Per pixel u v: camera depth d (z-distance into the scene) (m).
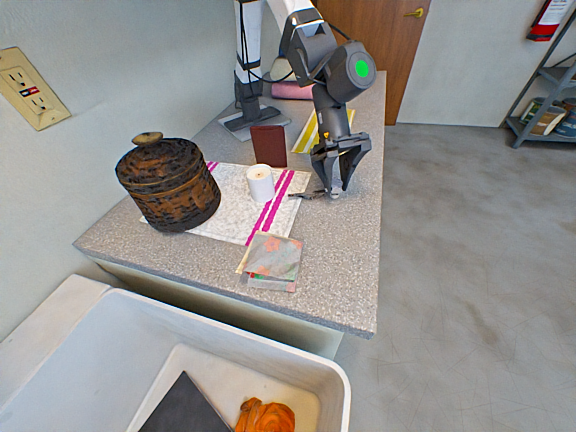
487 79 2.056
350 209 0.466
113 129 0.527
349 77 0.319
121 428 0.514
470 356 1.012
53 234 0.452
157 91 0.620
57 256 0.464
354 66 0.321
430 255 1.373
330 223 0.445
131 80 0.548
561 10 1.553
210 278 0.385
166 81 0.642
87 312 0.415
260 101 0.926
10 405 0.331
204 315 0.595
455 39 1.932
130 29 0.526
